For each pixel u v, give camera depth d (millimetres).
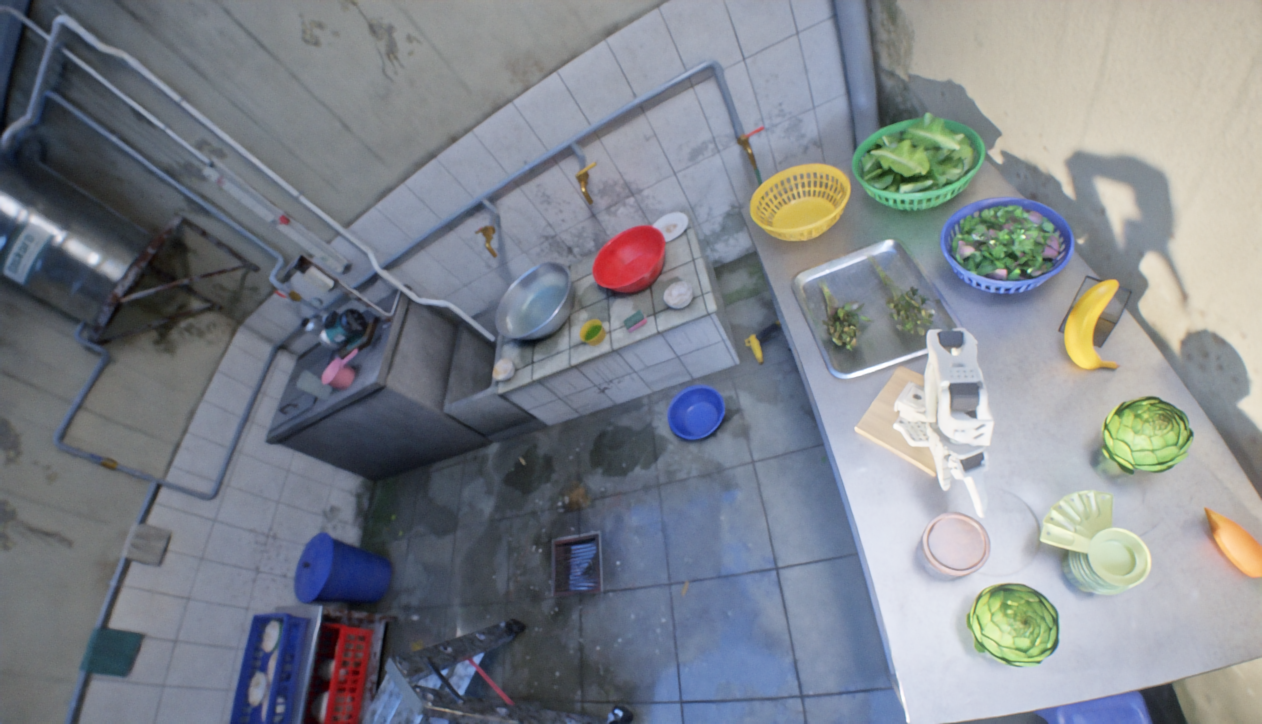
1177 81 368
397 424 2206
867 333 850
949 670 537
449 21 1232
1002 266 677
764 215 1156
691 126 1568
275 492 2292
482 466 2395
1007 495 597
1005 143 794
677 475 1756
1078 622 473
